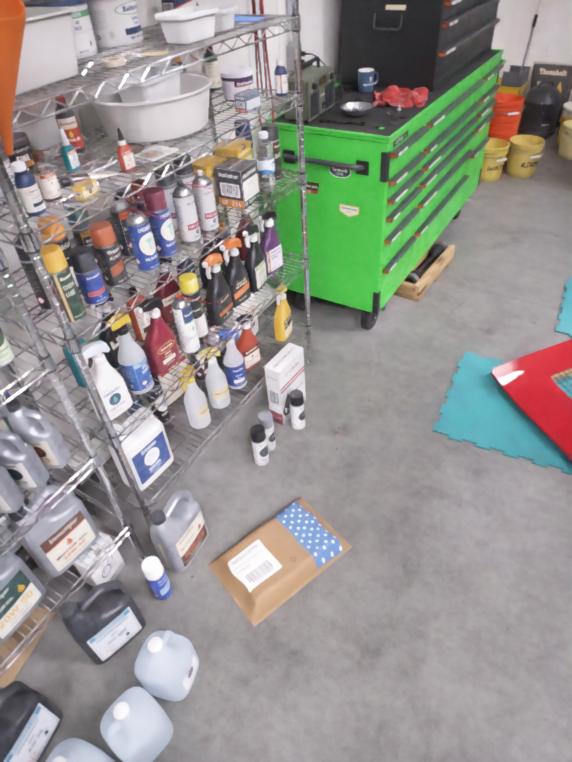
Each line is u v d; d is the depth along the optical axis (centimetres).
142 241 147.0
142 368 164.5
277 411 236.2
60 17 109.3
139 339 190.2
